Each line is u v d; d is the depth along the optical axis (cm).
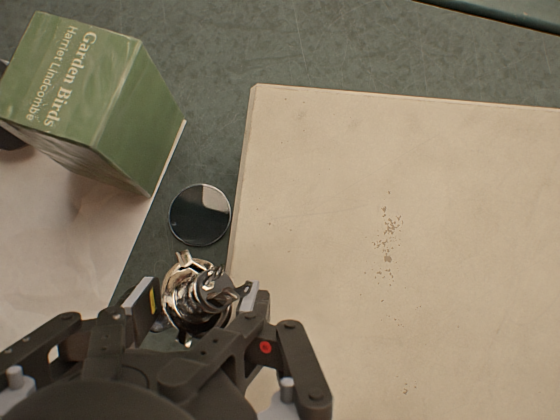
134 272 39.8
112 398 13.1
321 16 44.1
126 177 35.5
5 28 45.5
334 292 28.8
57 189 41.7
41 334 20.9
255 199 30.3
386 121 30.9
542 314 27.9
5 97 30.8
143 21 44.9
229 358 20.0
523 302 28.1
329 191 30.1
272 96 31.7
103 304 39.3
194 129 42.3
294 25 44.0
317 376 18.1
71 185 41.7
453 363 27.6
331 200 30.0
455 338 27.9
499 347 27.6
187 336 24.9
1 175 42.2
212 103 42.7
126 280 39.7
